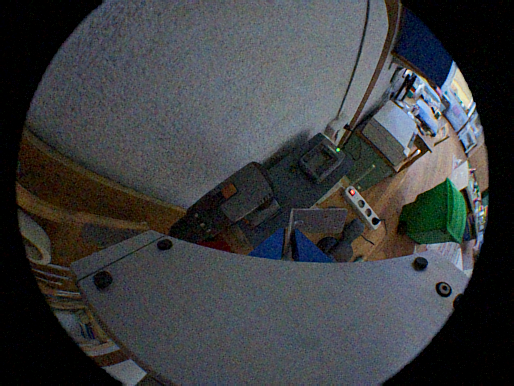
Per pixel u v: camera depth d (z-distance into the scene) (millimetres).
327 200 583
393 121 620
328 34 151
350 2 75
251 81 181
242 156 329
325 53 192
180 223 168
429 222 634
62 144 61
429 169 1174
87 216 96
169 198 274
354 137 915
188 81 131
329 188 347
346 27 139
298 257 75
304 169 361
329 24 129
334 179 353
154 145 167
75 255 127
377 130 682
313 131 466
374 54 253
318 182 347
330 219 134
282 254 99
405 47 180
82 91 52
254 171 166
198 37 93
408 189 1209
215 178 330
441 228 460
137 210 200
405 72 676
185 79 127
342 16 112
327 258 68
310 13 105
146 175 193
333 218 132
